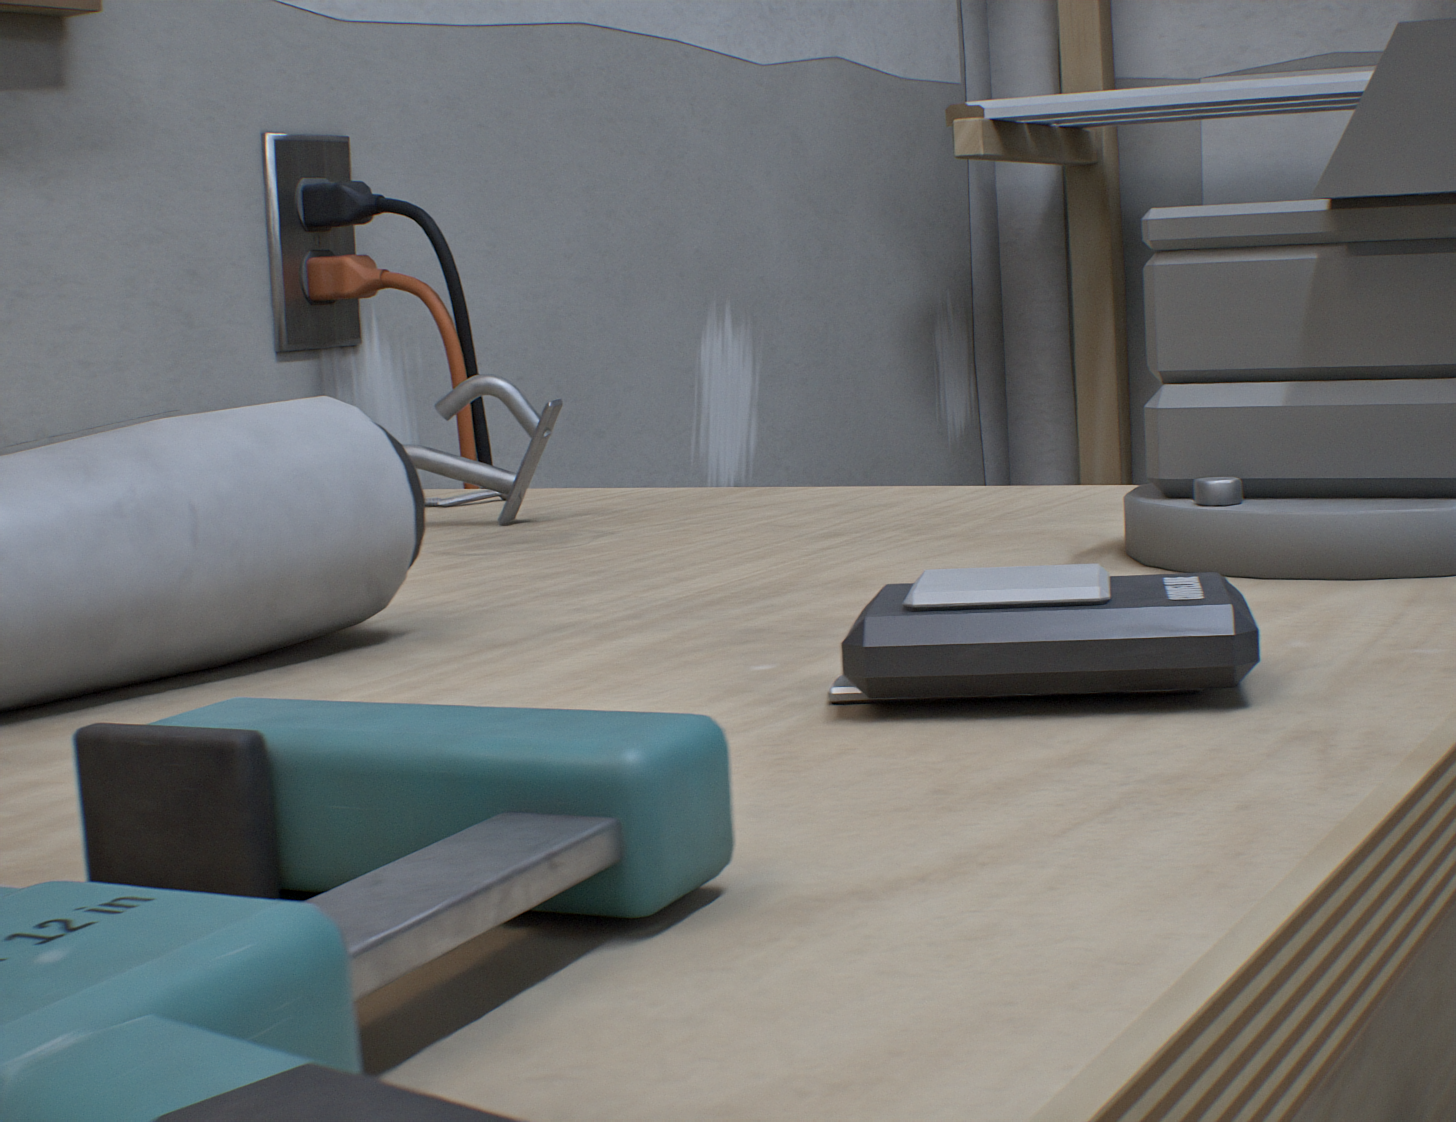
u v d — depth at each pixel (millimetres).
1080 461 2005
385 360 1276
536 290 1407
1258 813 349
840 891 320
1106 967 278
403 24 1285
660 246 1537
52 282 1051
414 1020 272
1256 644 430
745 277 1641
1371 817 350
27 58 1033
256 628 539
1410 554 586
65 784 421
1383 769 373
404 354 1291
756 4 1652
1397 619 523
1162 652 428
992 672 434
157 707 500
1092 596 438
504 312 1377
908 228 1886
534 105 1403
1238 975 283
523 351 1396
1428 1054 486
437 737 314
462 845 288
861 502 864
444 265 1173
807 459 1728
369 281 1194
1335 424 615
